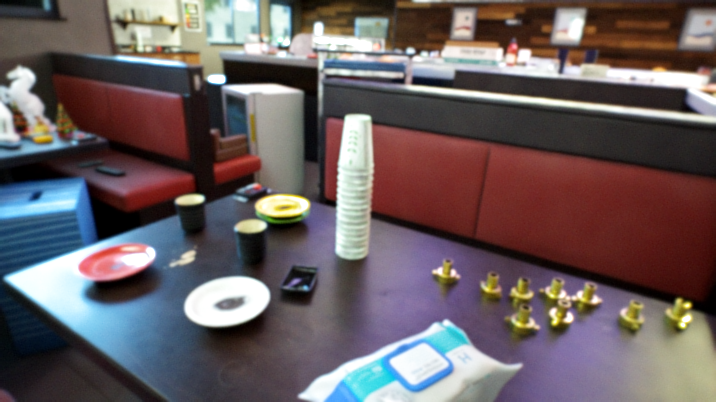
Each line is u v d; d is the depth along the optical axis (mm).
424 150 1554
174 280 852
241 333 710
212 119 4970
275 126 3016
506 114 1391
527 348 708
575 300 837
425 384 518
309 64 3968
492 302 832
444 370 541
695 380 655
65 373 1532
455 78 3163
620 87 2624
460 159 1488
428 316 779
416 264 962
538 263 1511
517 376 646
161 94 2286
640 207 1232
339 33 10802
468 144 1465
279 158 3126
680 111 2598
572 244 1371
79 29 2984
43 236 1485
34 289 799
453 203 1556
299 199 1188
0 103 1772
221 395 585
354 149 873
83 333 691
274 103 2951
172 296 800
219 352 665
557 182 1336
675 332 767
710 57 6231
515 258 1553
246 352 668
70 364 1575
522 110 1361
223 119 4866
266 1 10064
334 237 1074
